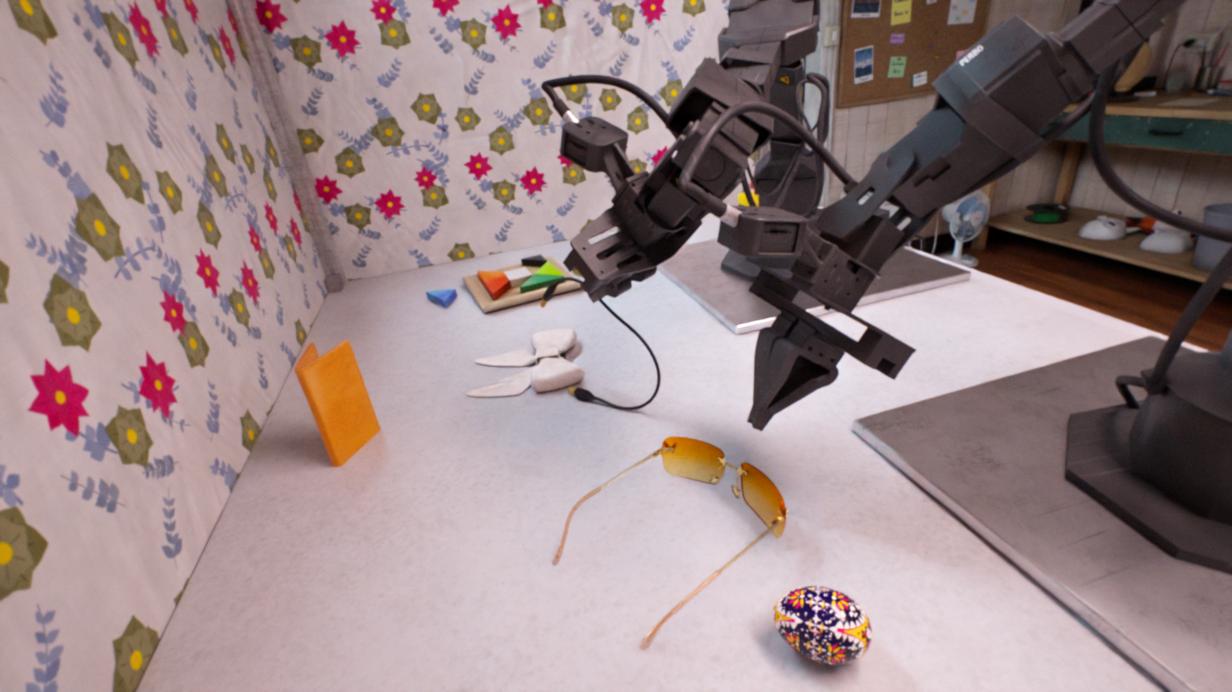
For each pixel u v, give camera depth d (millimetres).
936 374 626
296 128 1039
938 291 817
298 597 444
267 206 882
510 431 617
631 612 400
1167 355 370
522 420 634
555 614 405
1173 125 2265
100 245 460
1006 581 389
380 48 1026
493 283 973
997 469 467
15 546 324
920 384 612
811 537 442
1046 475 455
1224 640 325
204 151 699
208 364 589
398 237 1165
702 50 1185
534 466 559
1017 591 382
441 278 1121
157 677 395
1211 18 2570
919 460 487
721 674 353
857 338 719
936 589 390
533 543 468
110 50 541
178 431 508
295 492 563
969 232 3314
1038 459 472
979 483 455
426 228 1174
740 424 583
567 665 370
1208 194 2717
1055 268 2962
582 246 468
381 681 374
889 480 488
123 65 558
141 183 541
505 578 439
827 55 2664
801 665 353
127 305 477
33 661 318
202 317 599
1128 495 416
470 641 393
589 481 530
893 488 479
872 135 2910
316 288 1046
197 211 643
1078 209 3240
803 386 439
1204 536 378
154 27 642
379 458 599
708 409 614
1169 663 317
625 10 1113
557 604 412
